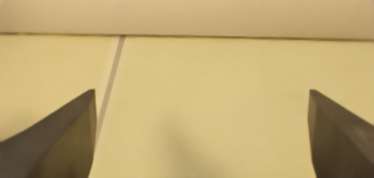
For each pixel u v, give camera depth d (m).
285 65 0.527
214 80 0.530
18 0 0.546
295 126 0.503
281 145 0.498
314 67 0.523
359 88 0.510
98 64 0.551
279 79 0.522
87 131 0.252
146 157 0.508
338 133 0.232
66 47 0.563
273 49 0.535
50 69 0.556
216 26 0.535
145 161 0.507
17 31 0.570
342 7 0.505
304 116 0.506
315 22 0.518
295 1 0.507
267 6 0.515
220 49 0.542
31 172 0.205
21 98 0.547
